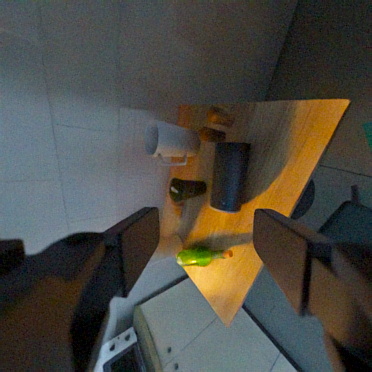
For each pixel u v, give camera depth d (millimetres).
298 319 1003
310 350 962
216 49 703
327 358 895
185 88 694
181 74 657
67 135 518
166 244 726
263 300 1194
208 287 636
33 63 412
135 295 1137
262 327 1199
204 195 609
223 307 574
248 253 467
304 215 929
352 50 720
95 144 577
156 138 597
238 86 875
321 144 308
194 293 1285
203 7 599
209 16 626
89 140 560
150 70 582
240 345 1013
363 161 721
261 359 966
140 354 963
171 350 927
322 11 791
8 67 392
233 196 409
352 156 748
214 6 621
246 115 435
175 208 726
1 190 479
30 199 531
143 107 622
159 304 1155
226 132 496
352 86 729
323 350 908
